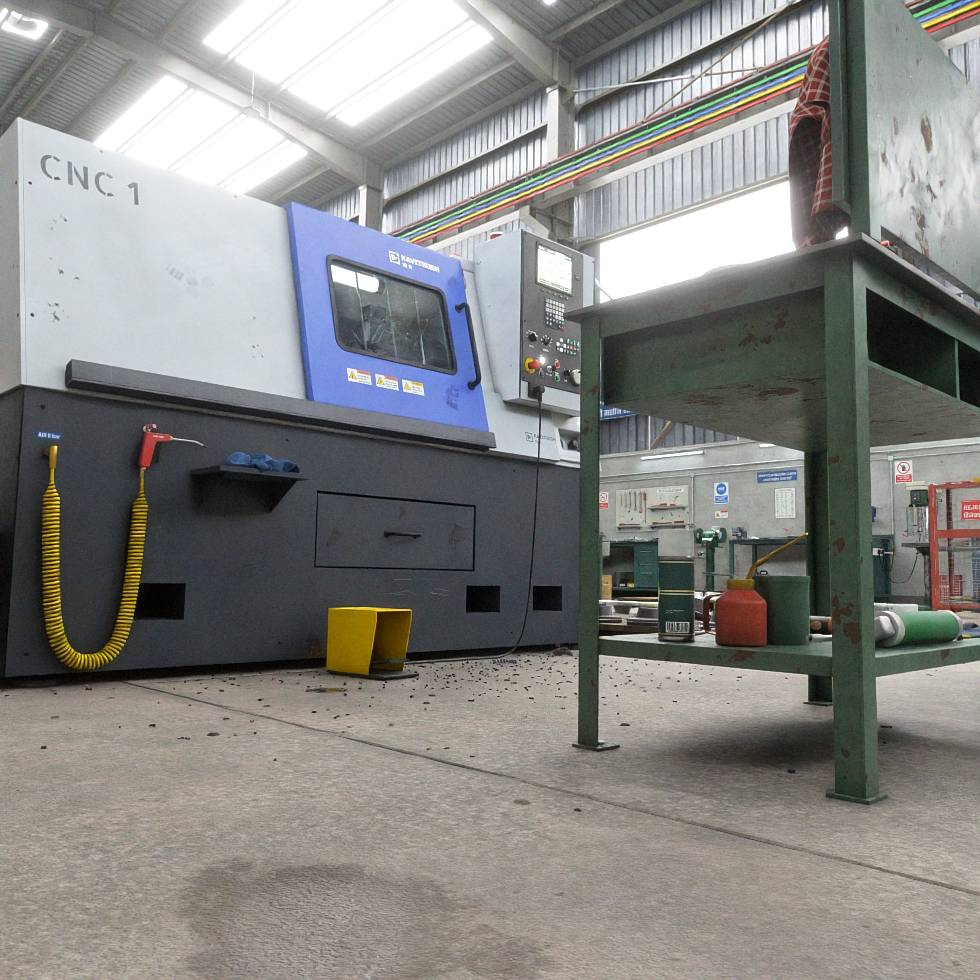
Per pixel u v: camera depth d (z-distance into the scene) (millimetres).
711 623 3538
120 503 2457
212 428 2662
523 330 3523
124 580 2424
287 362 2908
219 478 2538
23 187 2461
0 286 2505
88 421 2410
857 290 1317
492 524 3460
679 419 1833
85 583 2380
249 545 2725
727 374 1505
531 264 3580
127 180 2702
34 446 2311
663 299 1563
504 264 3607
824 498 2292
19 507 2277
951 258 1631
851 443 1291
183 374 2625
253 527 2738
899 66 1505
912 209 1508
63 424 2364
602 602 5228
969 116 1755
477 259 3731
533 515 3627
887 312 1622
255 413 2733
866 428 1311
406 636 2730
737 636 1456
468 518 3378
